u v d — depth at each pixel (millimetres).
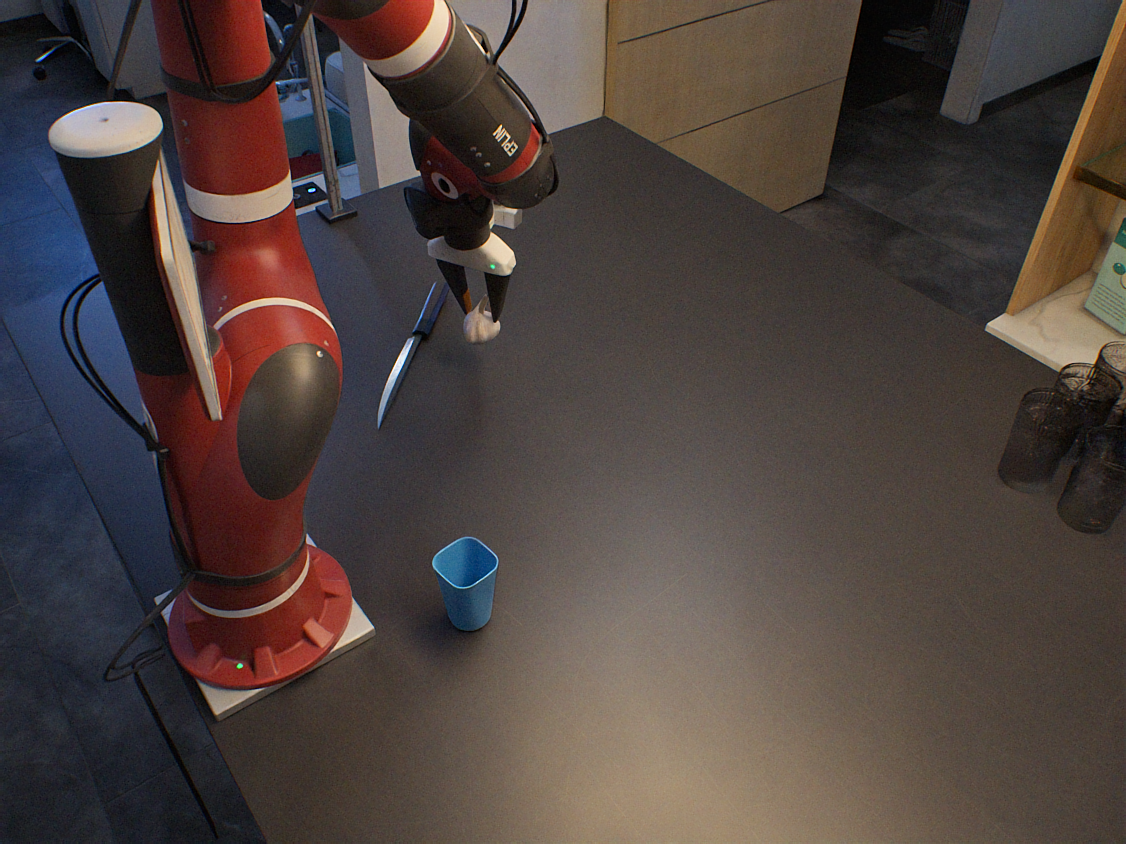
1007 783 991
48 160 3827
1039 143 3944
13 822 1816
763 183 3347
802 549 1227
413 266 1715
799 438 1381
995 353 1529
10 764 1904
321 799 979
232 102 816
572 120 2749
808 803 976
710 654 1109
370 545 1231
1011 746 1022
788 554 1220
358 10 758
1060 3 4012
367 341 1551
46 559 2297
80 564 2286
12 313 1609
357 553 1221
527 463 1343
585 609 1157
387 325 1583
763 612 1153
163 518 1265
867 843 945
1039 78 4249
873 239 3381
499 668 1095
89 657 2092
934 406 1433
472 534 1245
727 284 1673
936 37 4573
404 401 1441
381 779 995
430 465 1340
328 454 1356
